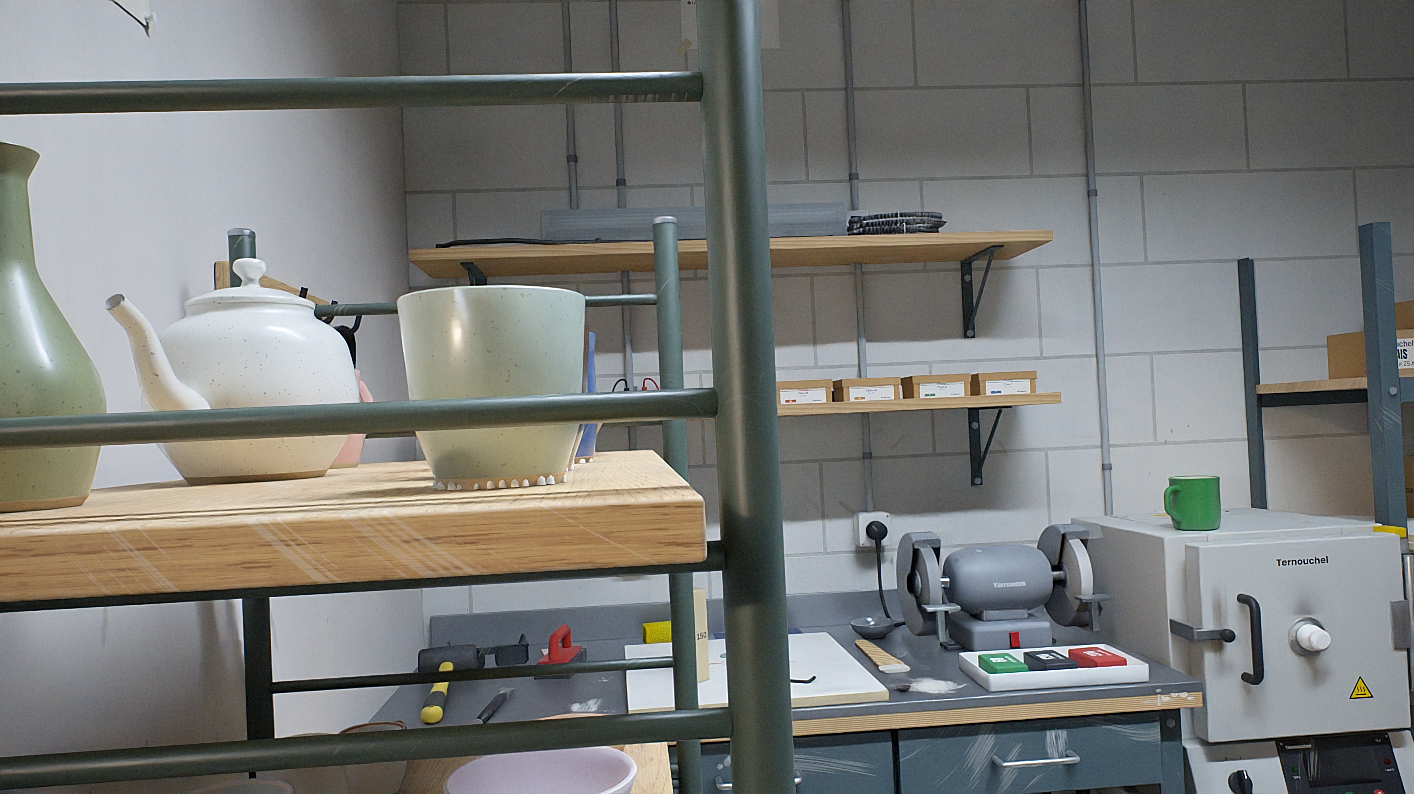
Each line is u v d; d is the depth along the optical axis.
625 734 0.373
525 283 2.054
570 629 1.844
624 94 0.379
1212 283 2.175
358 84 0.370
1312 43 2.205
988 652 1.672
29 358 0.413
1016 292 2.139
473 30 2.056
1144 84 2.172
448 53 2.050
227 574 0.309
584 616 2.030
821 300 2.104
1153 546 1.713
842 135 2.114
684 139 2.087
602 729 0.373
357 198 1.668
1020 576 1.767
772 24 2.105
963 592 1.769
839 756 1.495
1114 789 1.876
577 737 0.371
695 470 2.075
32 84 0.361
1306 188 2.197
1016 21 2.151
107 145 0.856
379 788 0.866
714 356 0.381
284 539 0.311
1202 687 1.530
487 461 0.419
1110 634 1.883
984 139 2.140
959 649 1.807
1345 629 1.631
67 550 0.306
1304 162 2.198
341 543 0.312
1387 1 2.222
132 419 0.362
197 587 0.309
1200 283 2.173
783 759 0.373
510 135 2.057
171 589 0.308
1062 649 1.680
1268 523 1.786
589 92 0.378
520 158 2.058
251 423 0.364
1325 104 2.205
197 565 0.309
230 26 1.145
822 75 2.114
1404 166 2.217
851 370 2.106
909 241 1.897
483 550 0.316
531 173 2.059
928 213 1.957
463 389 0.413
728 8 0.375
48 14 0.776
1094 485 2.144
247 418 0.364
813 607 2.069
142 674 0.876
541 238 2.026
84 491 0.439
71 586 0.305
